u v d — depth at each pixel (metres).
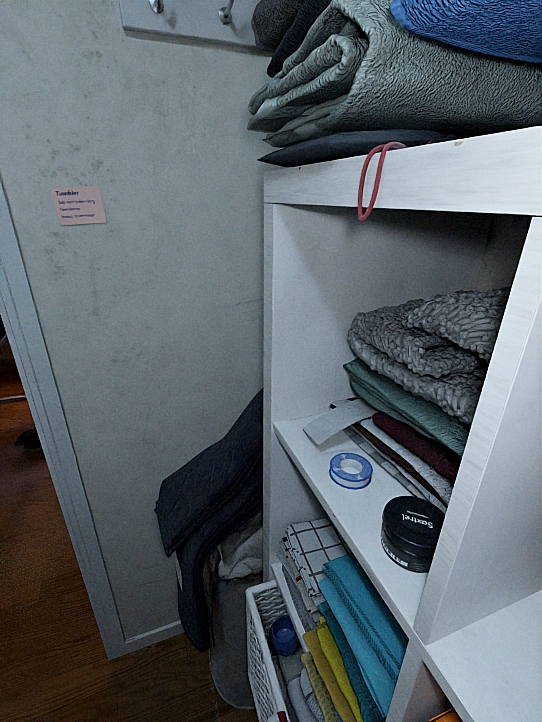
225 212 0.801
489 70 0.302
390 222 0.534
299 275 0.517
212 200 0.782
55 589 1.450
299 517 0.726
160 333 0.858
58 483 0.906
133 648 1.248
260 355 0.977
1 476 2.030
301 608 0.642
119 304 0.800
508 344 0.198
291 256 0.501
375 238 0.536
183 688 1.162
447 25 0.214
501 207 0.186
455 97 0.308
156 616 1.242
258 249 0.860
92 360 0.828
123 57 0.639
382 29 0.259
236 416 1.029
